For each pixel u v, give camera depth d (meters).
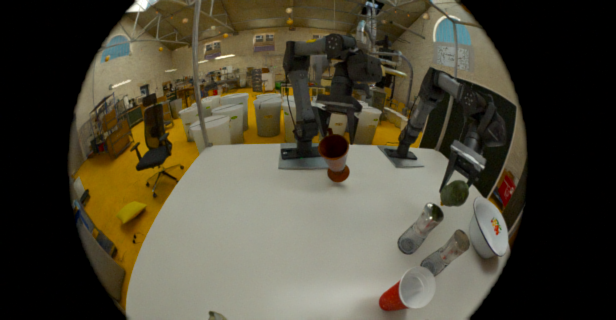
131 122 4.452
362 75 0.287
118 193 1.324
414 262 0.262
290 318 0.190
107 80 2.628
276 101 2.640
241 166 0.592
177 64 8.817
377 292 0.222
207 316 0.163
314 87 4.292
